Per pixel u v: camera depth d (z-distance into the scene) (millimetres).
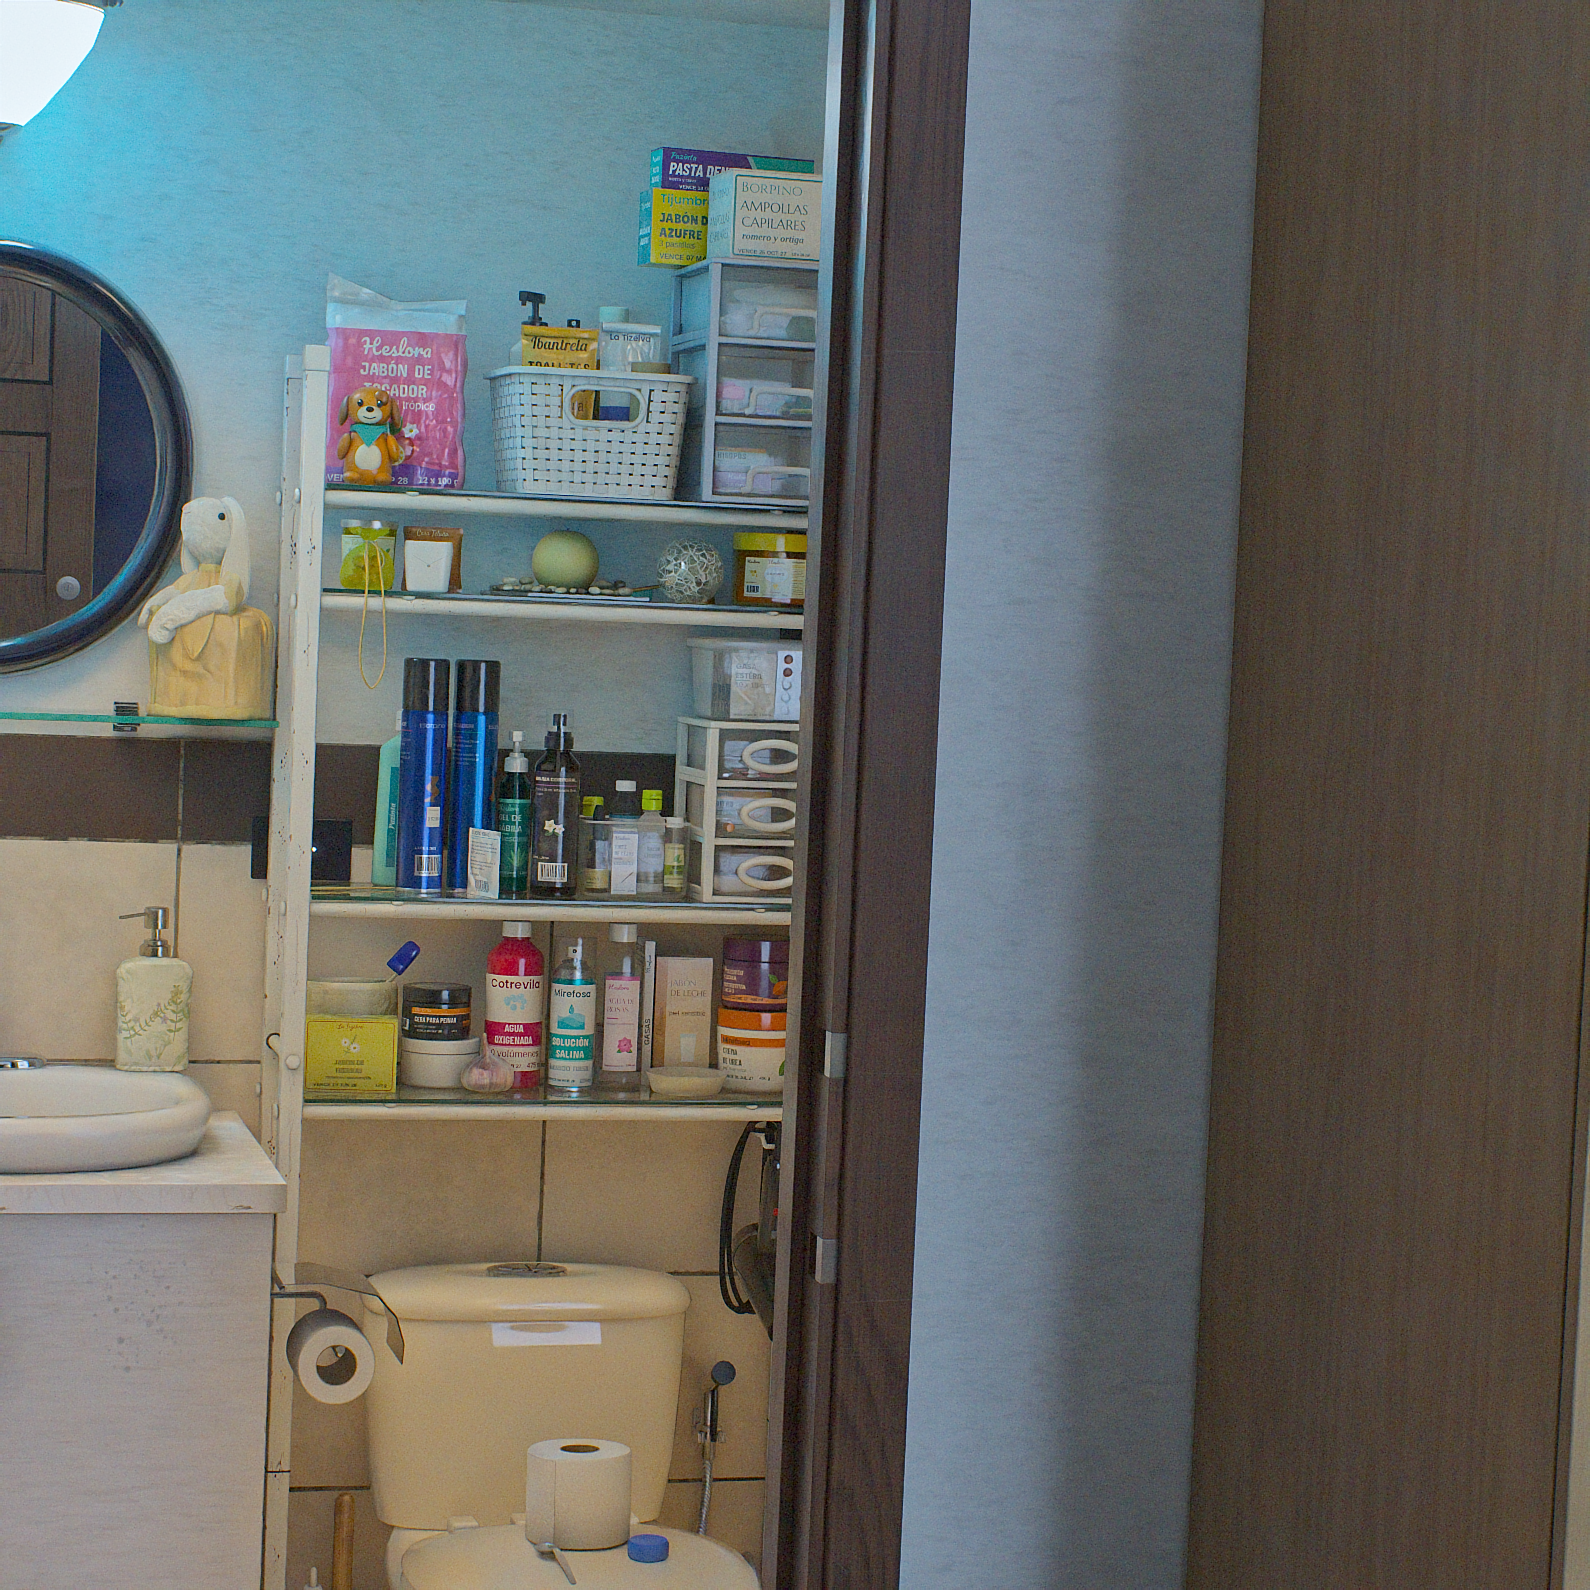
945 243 2515
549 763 4128
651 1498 4028
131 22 3959
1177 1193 2622
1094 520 2571
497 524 4103
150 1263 3561
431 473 3949
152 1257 3562
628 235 4121
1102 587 2576
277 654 3999
